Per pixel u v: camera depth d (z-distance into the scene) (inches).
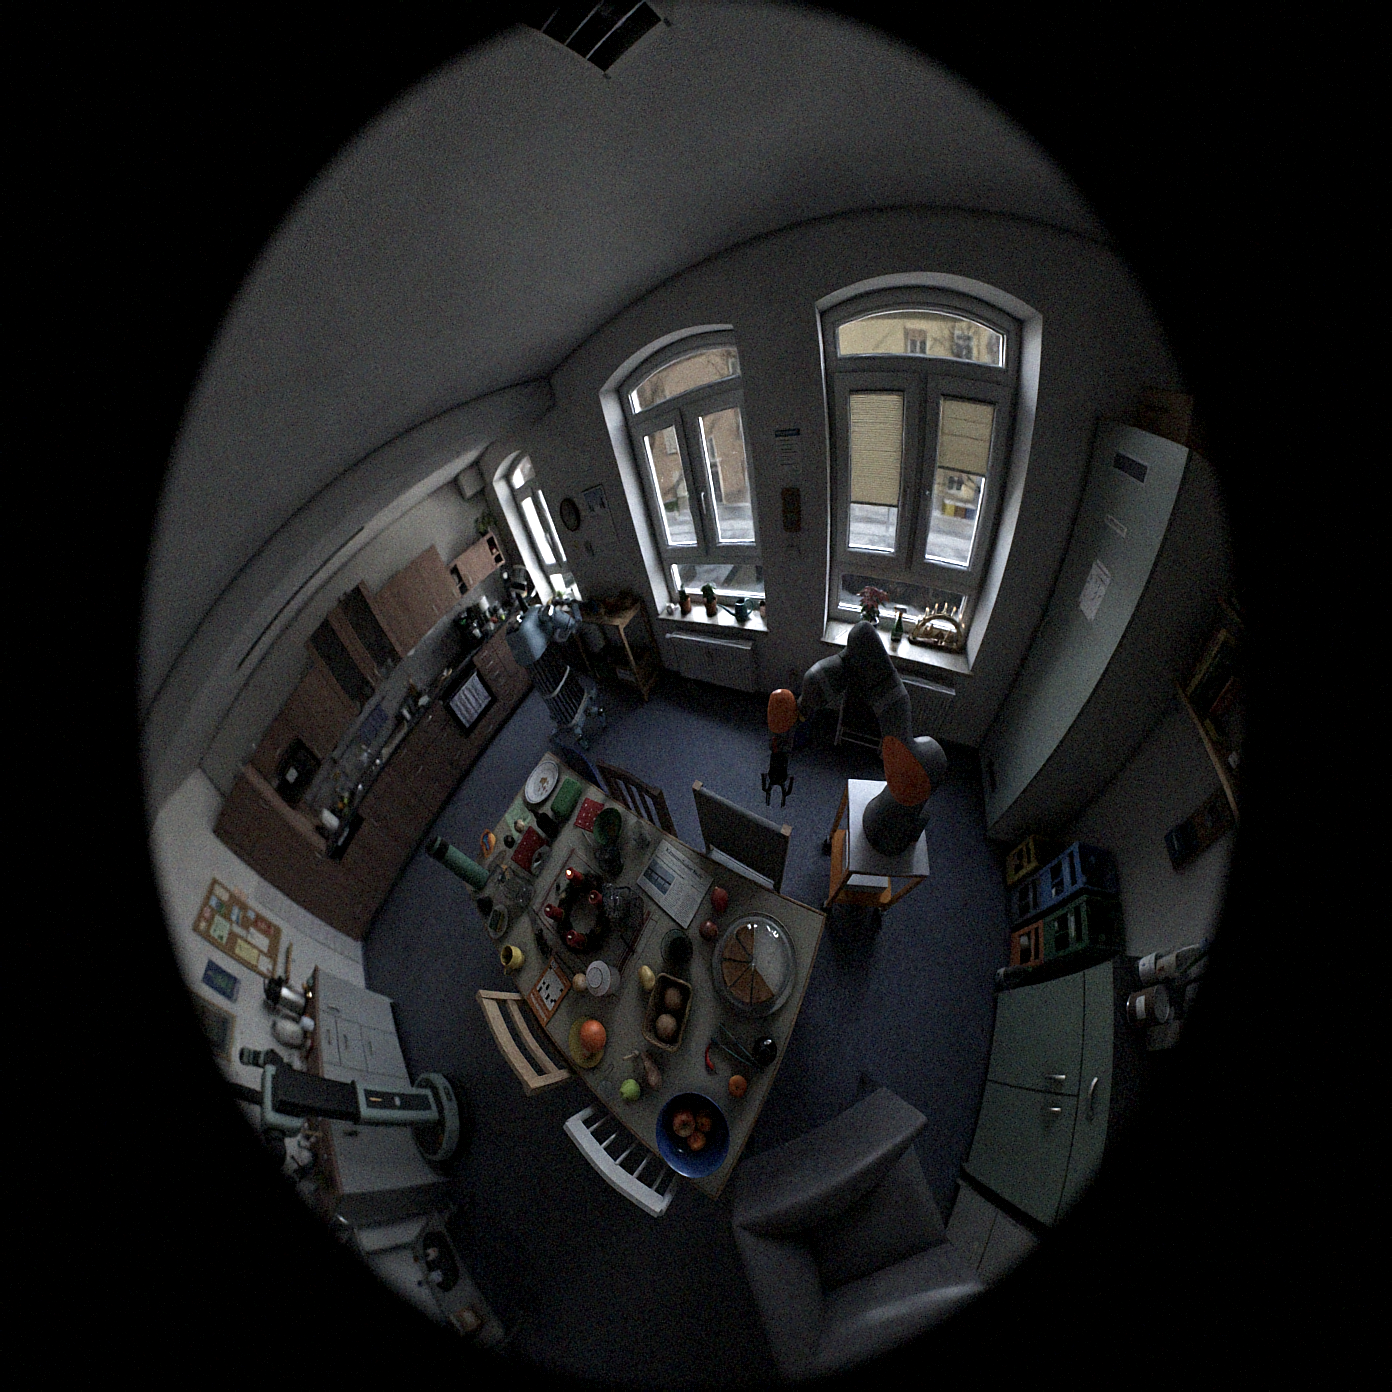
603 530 92.30
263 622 18.86
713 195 16.58
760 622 85.30
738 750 89.50
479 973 58.26
